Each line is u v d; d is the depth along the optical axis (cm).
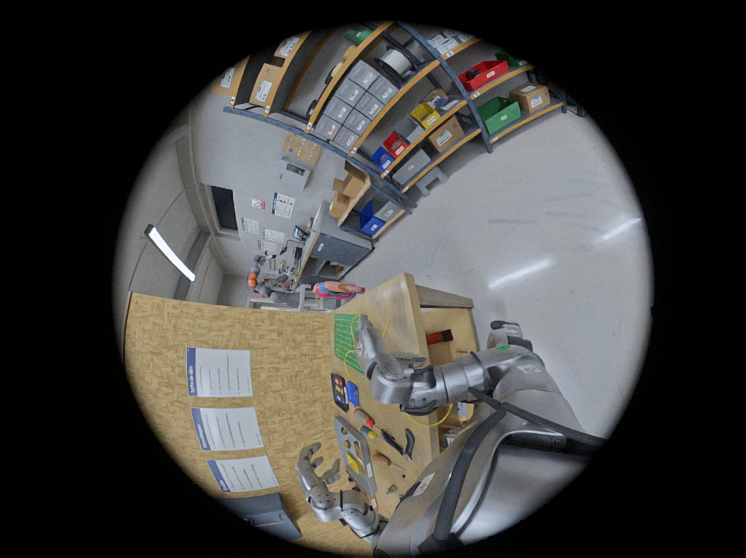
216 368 29.7
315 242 156.6
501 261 78.6
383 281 177.0
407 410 14.3
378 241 196.3
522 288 66.5
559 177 38.7
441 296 53.1
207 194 87.2
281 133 69.0
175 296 81.7
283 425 37.7
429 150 98.6
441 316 95.9
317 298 396.6
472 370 14.0
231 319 40.6
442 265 116.4
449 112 51.0
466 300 80.4
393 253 168.7
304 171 108.7
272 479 19.4
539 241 58.0
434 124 61.7
